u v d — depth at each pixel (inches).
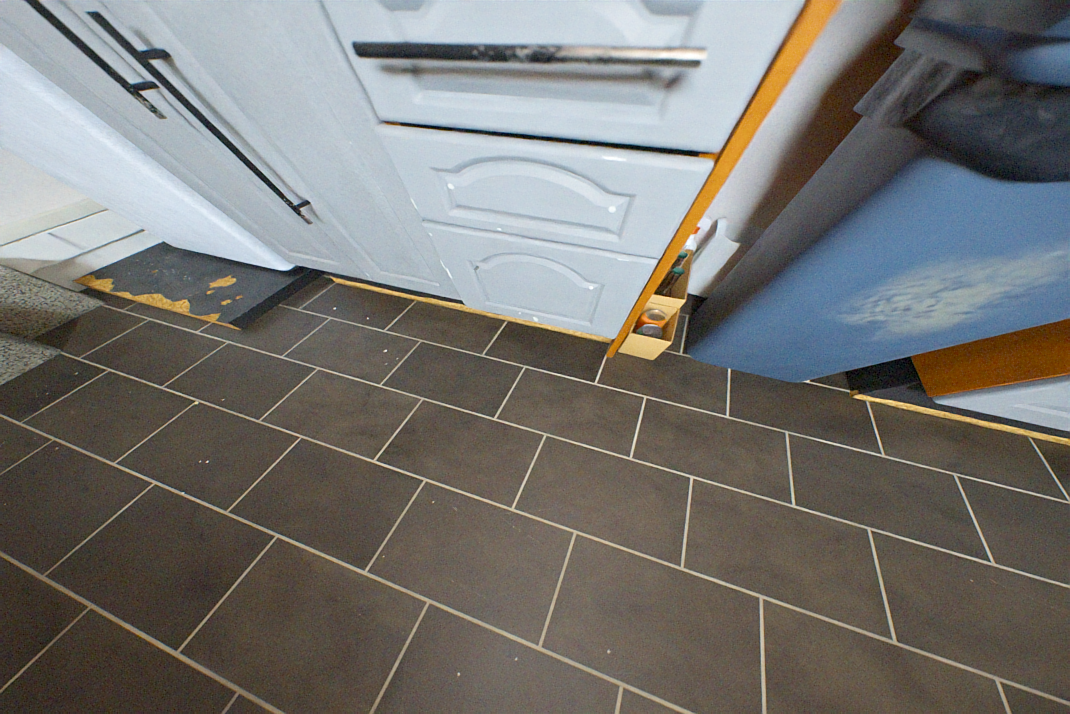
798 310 18.22
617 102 9.79
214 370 29.00
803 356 23.07
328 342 31.33
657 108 9.65
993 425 24.66
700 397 27.15
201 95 14.15
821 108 21.04
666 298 27.78
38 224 31.96
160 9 11.07
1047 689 15.80
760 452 23.91
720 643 16.90
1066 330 16.21
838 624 17.42
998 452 23.94
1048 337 16.75
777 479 22.59
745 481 22.50
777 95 8.42
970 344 20.09
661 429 25.16
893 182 11.30
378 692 15.70
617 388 27.75
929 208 10.96
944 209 10.82
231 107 14.39
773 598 18.16
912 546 19.87
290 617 17.58
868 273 14.30
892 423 25.54
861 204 12.52
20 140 24.08
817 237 14.75
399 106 11.86
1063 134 7.92
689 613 17.72
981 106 8.49
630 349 29.11
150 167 22.99
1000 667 16.32
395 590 18.38
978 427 25.31
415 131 12.26
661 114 9.67
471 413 26.08
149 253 39.12
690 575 18.87
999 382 17.94
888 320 16.87
